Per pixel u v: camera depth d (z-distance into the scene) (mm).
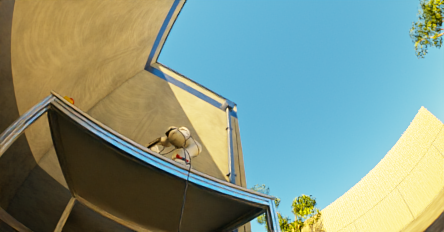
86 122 583
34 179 903
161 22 3507
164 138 1472
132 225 1248
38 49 685
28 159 865
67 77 1307
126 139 654
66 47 1066
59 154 690
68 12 827
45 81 943
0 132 423
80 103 1838
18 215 479
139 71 4026
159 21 3342
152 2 2395
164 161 704
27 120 349
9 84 462
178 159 814
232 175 2902
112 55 2196
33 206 710
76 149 714
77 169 828
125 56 2710
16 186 620
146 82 3868
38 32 596
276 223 738
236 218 1019
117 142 634
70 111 552
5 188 432
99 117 2247
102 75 2187
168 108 3580
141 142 2452
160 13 3087
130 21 2125
